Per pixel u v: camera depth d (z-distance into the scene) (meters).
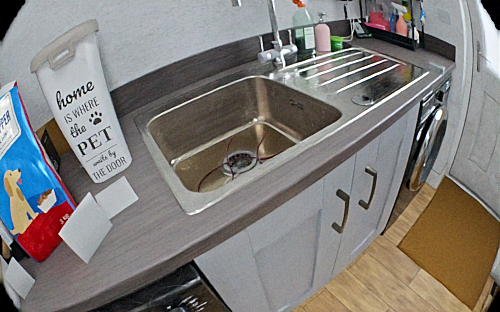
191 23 0.758
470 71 0.924
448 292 0.824
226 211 0.402
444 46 0.896
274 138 0.820
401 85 0.658
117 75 0.702
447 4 0.691
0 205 0.220
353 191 0.632
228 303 0.553
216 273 0.457
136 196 0.454
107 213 0.427
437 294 0.854
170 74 0.796
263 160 0.745
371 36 1.127
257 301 0.643
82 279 0.311
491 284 0.615
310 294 0.919
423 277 0.976
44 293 0.268
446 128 1.055
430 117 0.875
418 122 0.777
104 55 0.639
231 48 0.874
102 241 0.376
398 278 1.030
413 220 1.277
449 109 1.090
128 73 0.722
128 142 0.622
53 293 0.275
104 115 0.435
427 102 0.756
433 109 0.851
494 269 0.654
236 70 0.893
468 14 0.654
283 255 0.598
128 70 0.717
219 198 0.422
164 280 0.385
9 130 0.240
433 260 1.022
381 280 1.055
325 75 0.774
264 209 0.416
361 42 1.069
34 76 0.490
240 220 0.395
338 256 0.849
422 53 0.948
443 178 1.453
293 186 0.432
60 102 0.356
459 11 0.636
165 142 0.754
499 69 0.635
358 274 1.120
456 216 1.174
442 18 0.795
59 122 0.377
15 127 0.253
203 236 0.370
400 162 0.791
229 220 0.387
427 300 0.857
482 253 0.864
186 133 0.785
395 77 0.708
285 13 0.934
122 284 0.315
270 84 0.791
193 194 0.438
